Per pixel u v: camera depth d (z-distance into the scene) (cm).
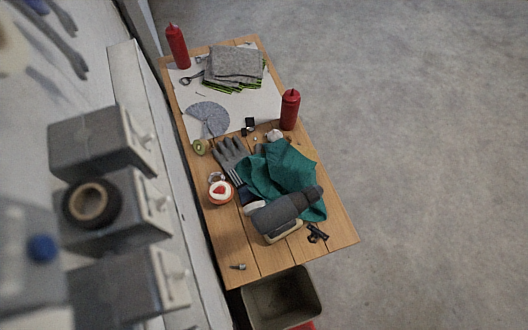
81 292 30.2
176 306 32.7
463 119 210.6
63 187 38.4
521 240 175.4
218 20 249.1
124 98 76.7
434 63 231.9
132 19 126.0
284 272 147.8
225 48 109.2
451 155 198.7
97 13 86.5
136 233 36.1
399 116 211.0
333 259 171.2
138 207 33.9
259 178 92.7
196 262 63.5
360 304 161.3
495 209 183.1
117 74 80.0
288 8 255.6
